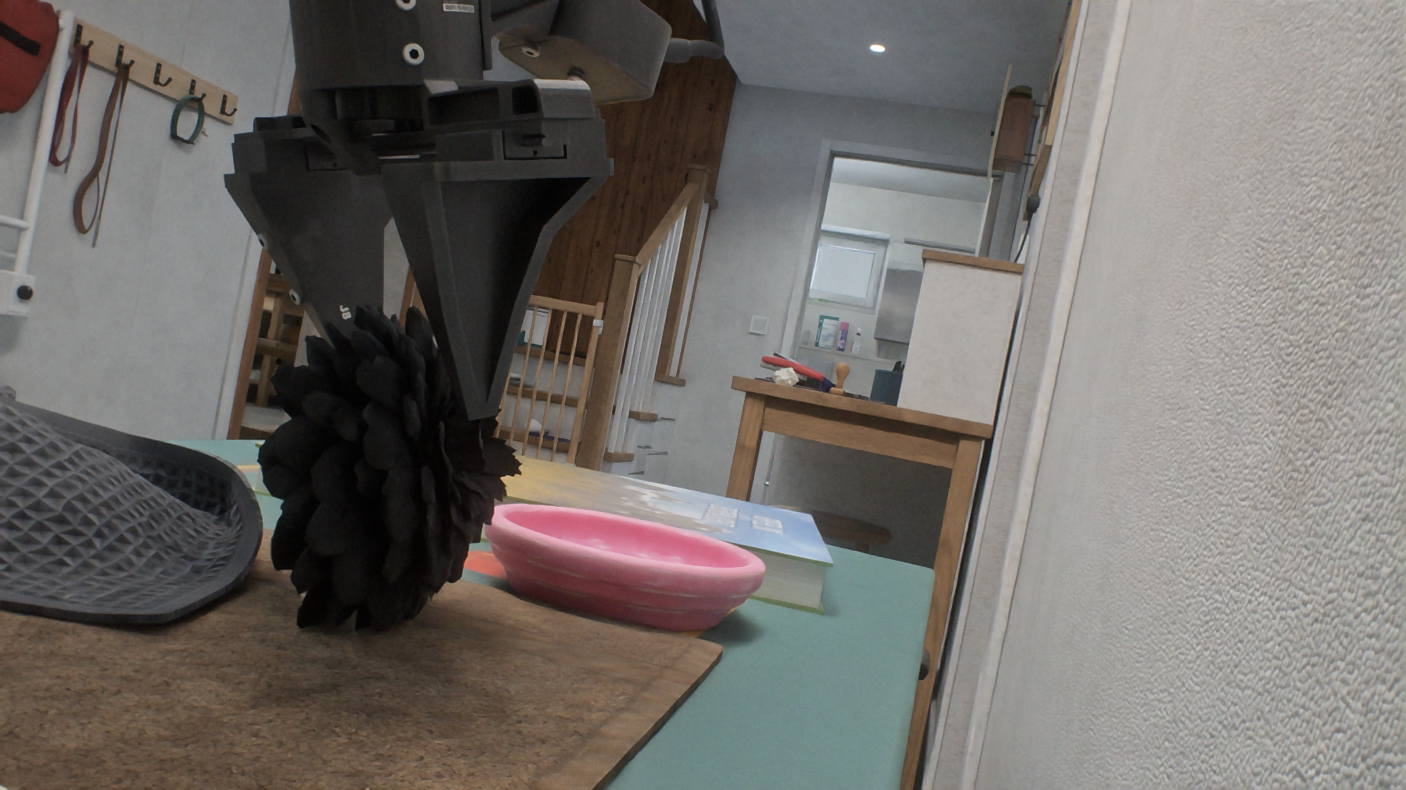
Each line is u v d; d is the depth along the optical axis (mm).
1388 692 173
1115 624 430
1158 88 640
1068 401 814
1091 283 818
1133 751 351
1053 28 4008
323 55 311
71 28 2613
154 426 3274
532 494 578
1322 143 273
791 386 2188
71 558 322
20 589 297
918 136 5238
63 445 351
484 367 325
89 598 302
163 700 245
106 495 349
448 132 309
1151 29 748
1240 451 293
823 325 7219
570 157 295
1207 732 271
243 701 254
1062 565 645
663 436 5320
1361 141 242
